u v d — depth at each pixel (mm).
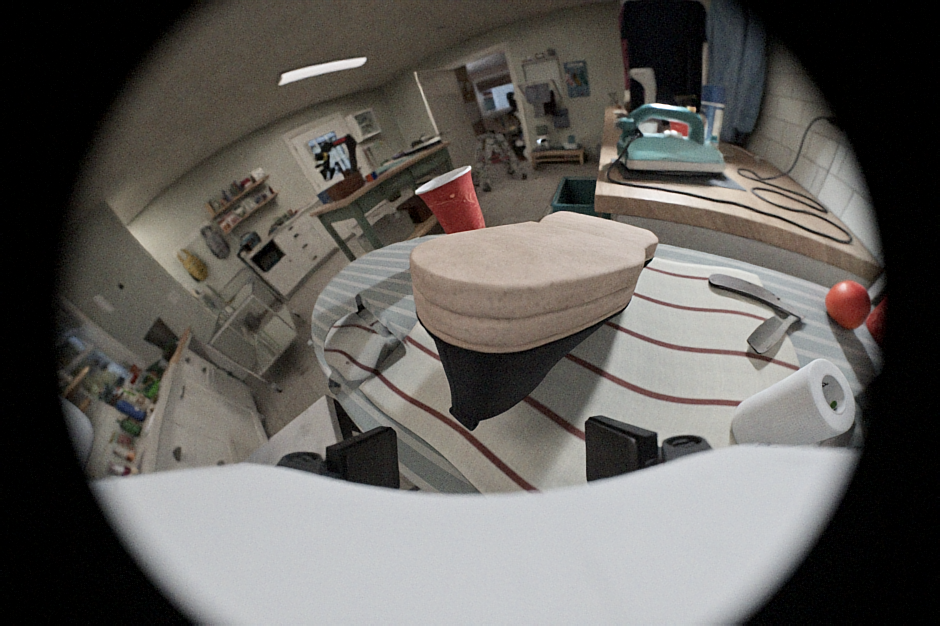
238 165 1883
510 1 1113
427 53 2283
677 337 149
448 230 285
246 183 1980
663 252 212
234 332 1762
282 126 2168
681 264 192
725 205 221
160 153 678
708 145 247
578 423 139
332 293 380
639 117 282
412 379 207
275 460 214
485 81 4781
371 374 225
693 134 250
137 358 800
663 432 112
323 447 215
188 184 1388
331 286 401
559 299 64
